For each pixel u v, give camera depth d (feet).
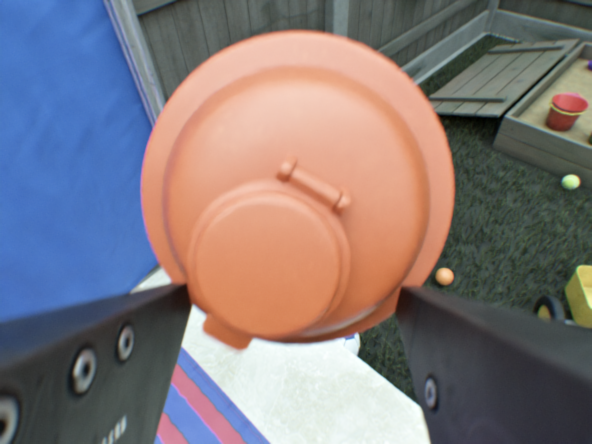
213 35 4.470
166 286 0.364
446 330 0.272
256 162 0.297
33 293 1.617
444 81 8.212
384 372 4.336
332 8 5.418
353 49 0.377
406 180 0.301
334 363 1.695
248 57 0.382
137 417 0.271
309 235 0.265
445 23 8.214
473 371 0.231
